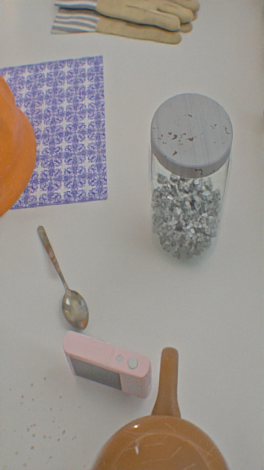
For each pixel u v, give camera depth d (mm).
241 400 493
